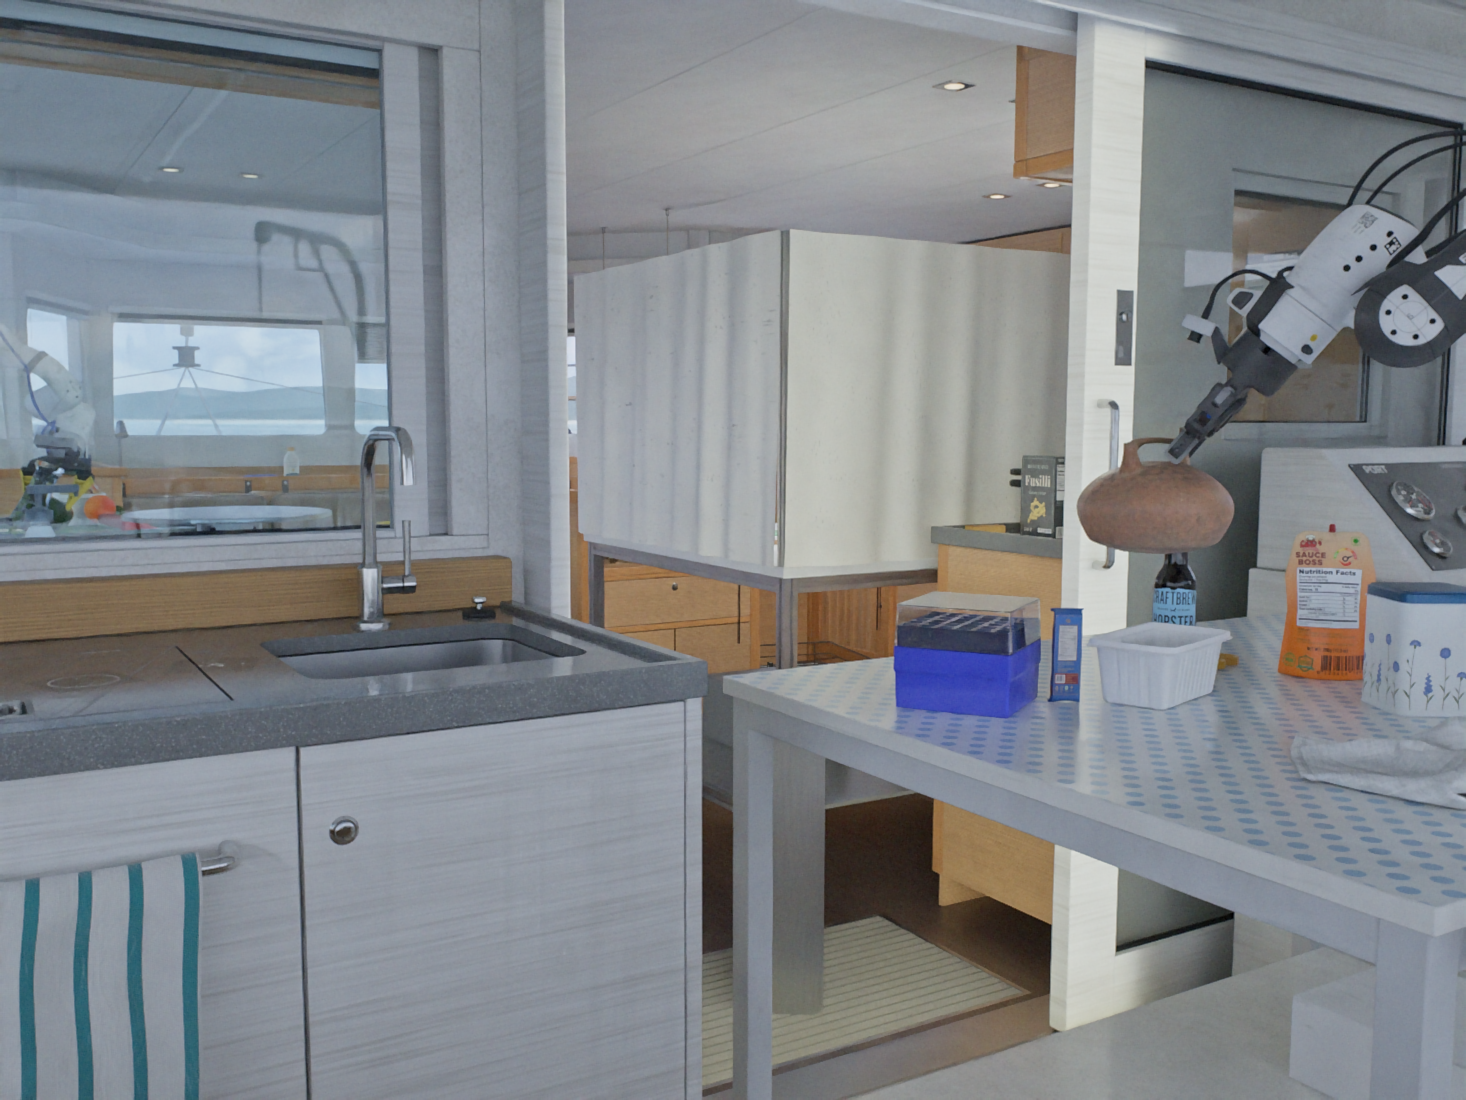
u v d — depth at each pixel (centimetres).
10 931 106.3
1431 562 235.3
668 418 358.6
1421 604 150.9
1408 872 99.9
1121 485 153.5
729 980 282.7
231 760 119.6
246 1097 123.0
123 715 120.0
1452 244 135.2
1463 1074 171.6
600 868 140.0
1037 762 131.9
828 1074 241.3
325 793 124.3
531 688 132.7
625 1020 143.3
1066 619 158.0
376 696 124.7
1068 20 242.9
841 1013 267.0
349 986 127.1
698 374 341.2
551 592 189.0
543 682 133.4
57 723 116.8
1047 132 283.6
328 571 177.3
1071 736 142.9
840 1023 262.6
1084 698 162.5
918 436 327.5
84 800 113.7
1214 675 165.0
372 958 128.1
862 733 149.8
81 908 108.8
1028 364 343.1
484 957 134.1
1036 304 342.7
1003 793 131.7
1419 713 152.4
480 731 131.7
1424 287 135.1
